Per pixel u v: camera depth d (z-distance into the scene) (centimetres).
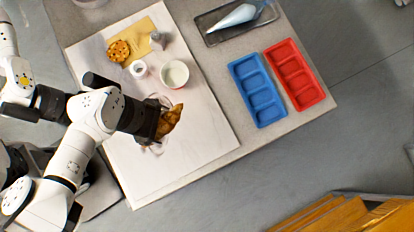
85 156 73.7
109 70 134.9
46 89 96.2
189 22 140.3
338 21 236.3
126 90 133.6
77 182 70.2
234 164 220.3
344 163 220.5
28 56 231.8
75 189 70.3
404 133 223.6
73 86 228.4
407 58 232.2
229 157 131.6
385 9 238.1
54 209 66.0
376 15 237.2
